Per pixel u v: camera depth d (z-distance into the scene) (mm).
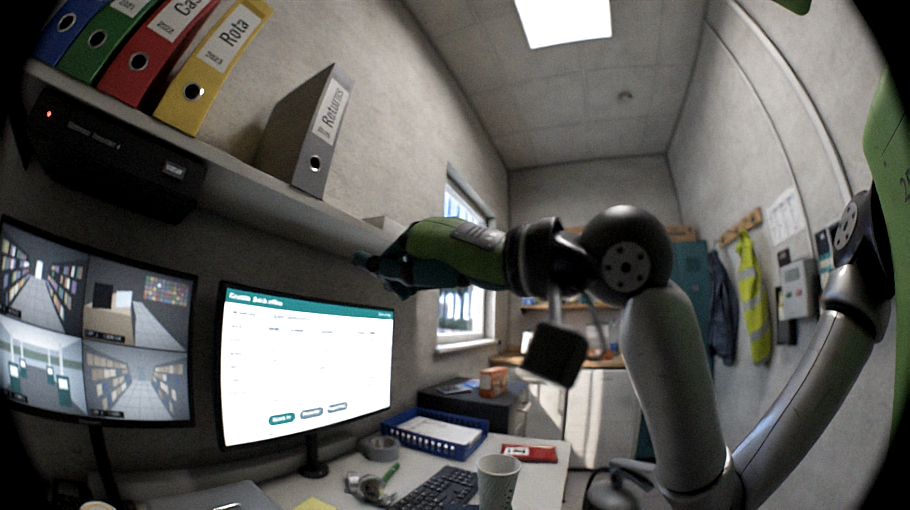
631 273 145
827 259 387
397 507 442
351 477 511
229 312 397
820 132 312
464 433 900
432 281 220
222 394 353
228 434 341
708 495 111
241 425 372
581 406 1727
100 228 217
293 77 641
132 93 139
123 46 105
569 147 2521
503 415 987
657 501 986
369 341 750
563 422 1758
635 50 1276
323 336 604
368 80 962
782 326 657
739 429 882
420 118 1342
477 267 208
